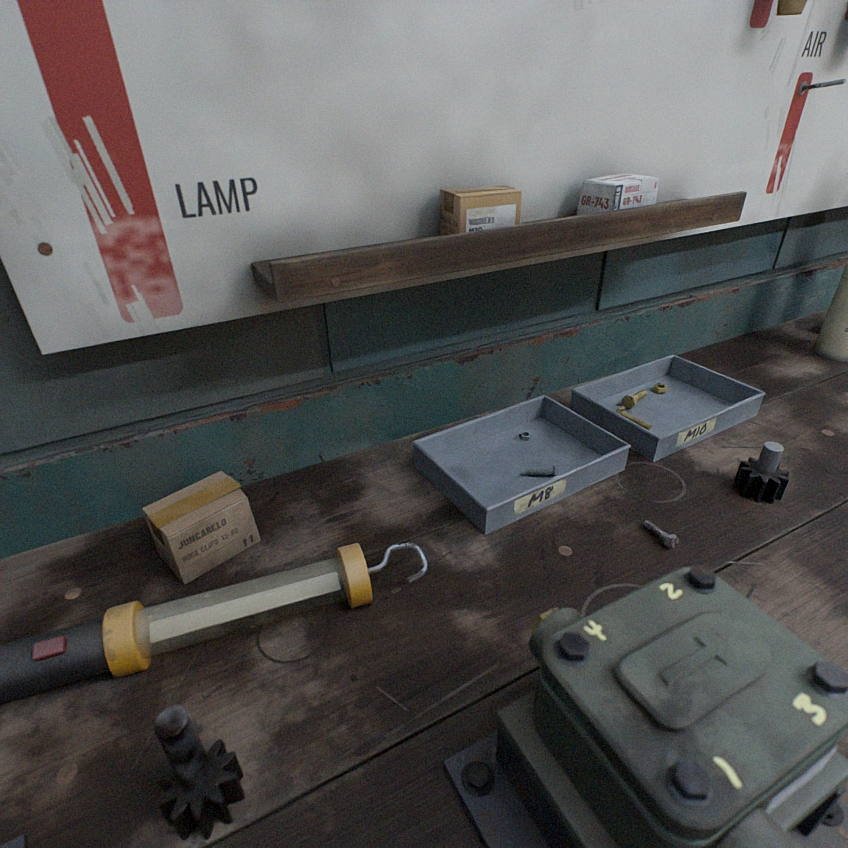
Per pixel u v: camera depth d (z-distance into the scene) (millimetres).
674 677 253
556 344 750
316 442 640
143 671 421
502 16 493
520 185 581
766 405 741
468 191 511
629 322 799
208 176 443
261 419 593
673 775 218
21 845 321
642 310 808
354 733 377
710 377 758
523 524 552
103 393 520
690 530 538
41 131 383
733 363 853
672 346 874
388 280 469
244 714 390
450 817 332
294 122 454
